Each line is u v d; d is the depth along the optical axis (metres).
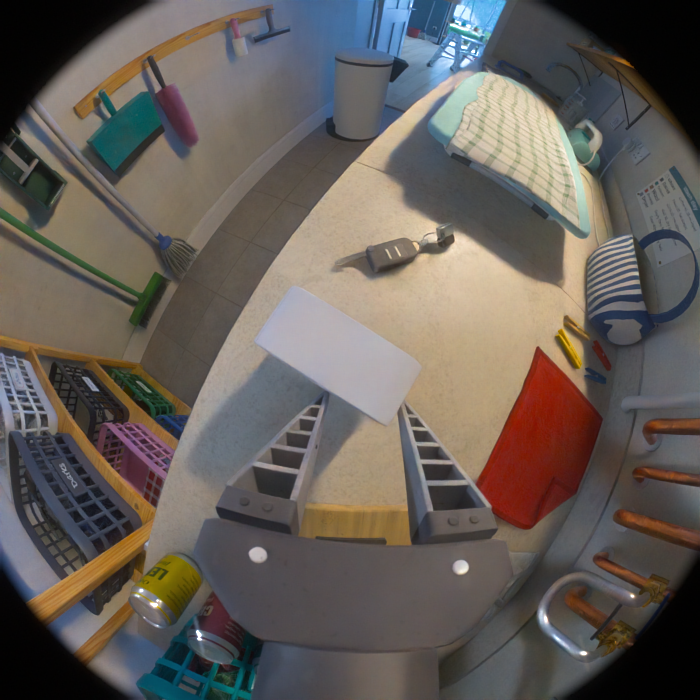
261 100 0.812
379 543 0.235
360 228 0.298
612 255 0.245
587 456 0.276
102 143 0.298
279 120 1.051
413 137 0.331
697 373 0.102
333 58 0.864
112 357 0.909
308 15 0.406
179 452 0.252
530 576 0.248
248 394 0.267
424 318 0.288
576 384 0.294
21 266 0.259
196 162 0.801
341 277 0.288
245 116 0.825
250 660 0.173
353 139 1.362
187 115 0.506
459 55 1.233
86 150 0.284
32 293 0.346
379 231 0.299
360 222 0.299
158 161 0.612
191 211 0.987
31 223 0.233
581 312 0.311
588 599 0.114
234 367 0.269
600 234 0.349
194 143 0.640
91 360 0.725
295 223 1.265
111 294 0.763
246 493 0.089
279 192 1.288
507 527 0.262
